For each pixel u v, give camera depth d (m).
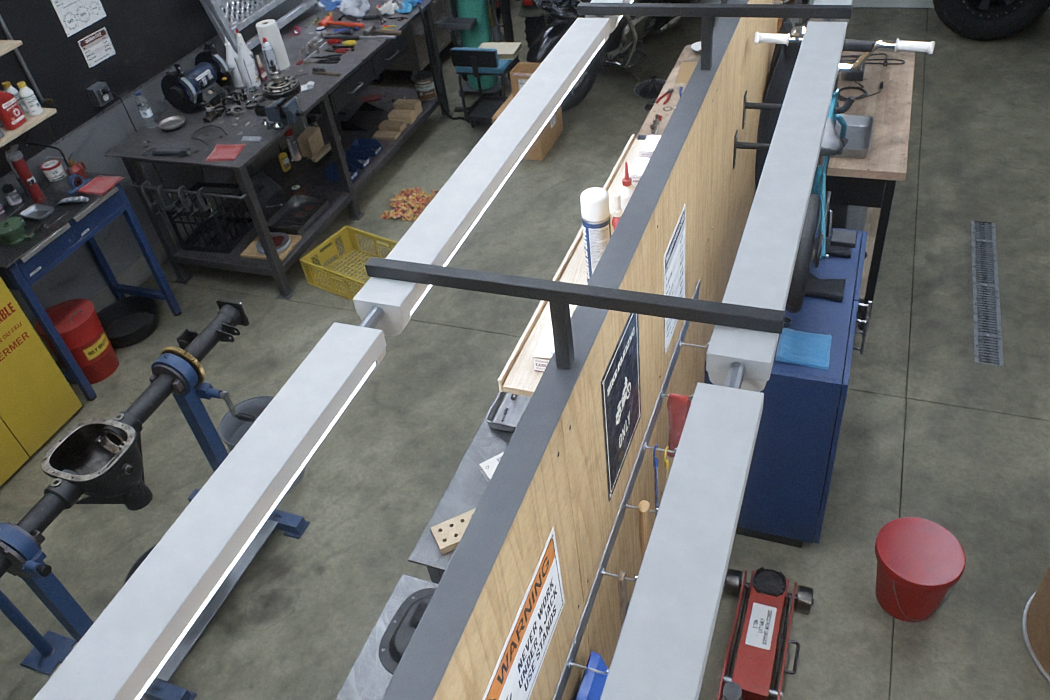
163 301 5.093
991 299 4.210
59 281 4.712
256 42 5.483
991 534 3.209
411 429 4.014
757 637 2.841
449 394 4.165
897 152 3.661
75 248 4.226
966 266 4.418
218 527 1.059
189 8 5.302
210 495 1.102
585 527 1.589
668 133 1.976
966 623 2.957
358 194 5.787
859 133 3.820
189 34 5.333
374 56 5.434
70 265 4.763
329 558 3.505
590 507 1.602
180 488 3.910
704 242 2.429
